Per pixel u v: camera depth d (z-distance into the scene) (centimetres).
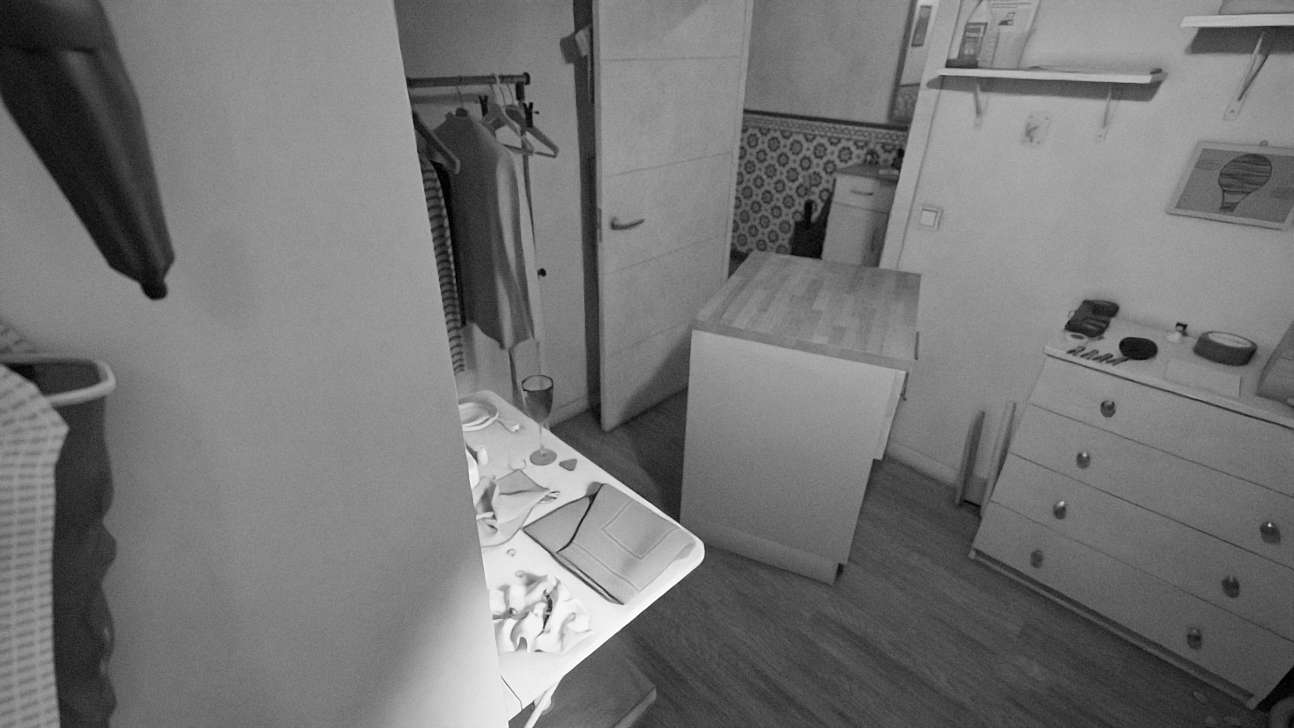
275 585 51.8
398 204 47.2
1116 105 182.7
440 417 57.4
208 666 50.3
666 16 227.1
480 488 139.7
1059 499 193.6
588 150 252.2
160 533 44.0
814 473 195.1
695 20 238.6
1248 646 171.2
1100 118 186.4
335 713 61.6
